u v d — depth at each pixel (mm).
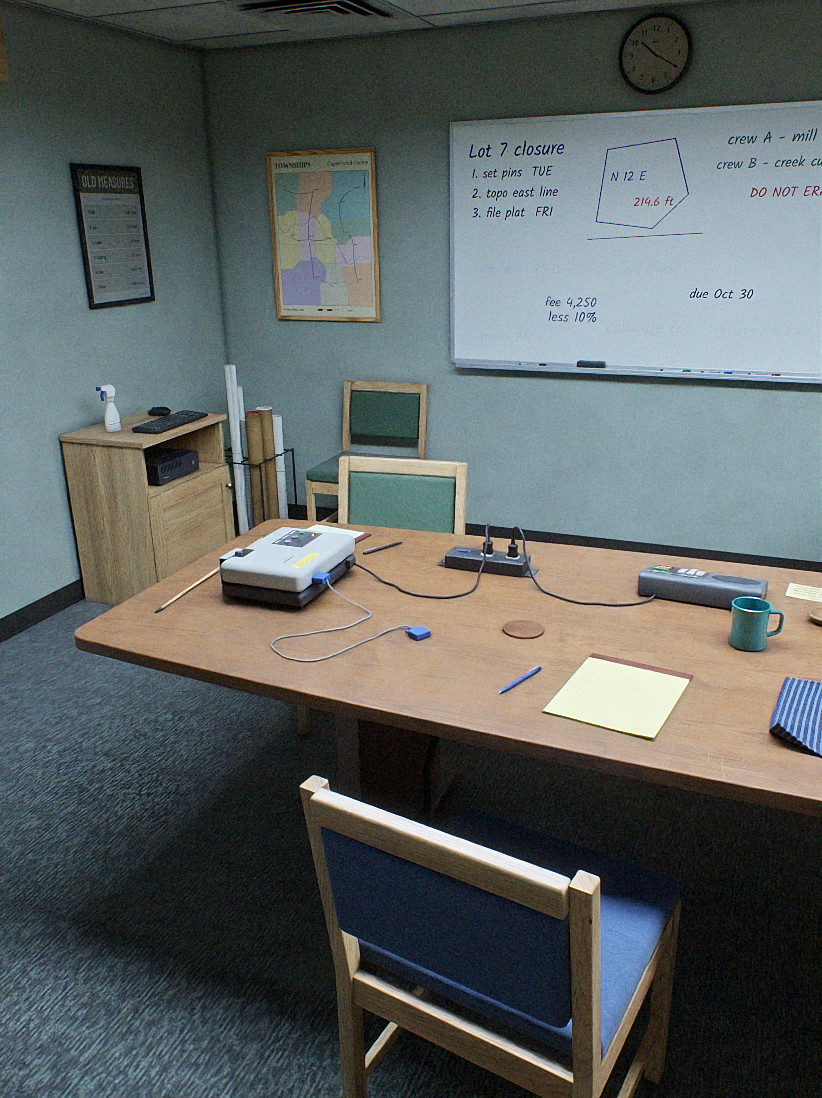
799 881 2352
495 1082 1821
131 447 3783
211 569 2483
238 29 4048
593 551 2564
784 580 2339
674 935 1678
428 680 1866
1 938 2212
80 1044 1922
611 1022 1382
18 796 2761
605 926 1558
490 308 4394
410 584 2357
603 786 2757
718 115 3768
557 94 3987
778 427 4088
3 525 3722
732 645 1982
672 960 1703
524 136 4082
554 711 1732
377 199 4446
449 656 1966
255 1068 1860
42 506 3909
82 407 4064
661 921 1581
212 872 2423
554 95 3993
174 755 2958
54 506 3974
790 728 1663
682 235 3968
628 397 4297
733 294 3967
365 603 2245
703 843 2500
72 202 3870
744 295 3952
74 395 4010
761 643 1958
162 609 2232
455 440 4703
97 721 3169
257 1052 1896
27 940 2204
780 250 3843
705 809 2642
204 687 3387
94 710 3241
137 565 3994
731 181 3829
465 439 4680
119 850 2515
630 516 4481
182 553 4111
